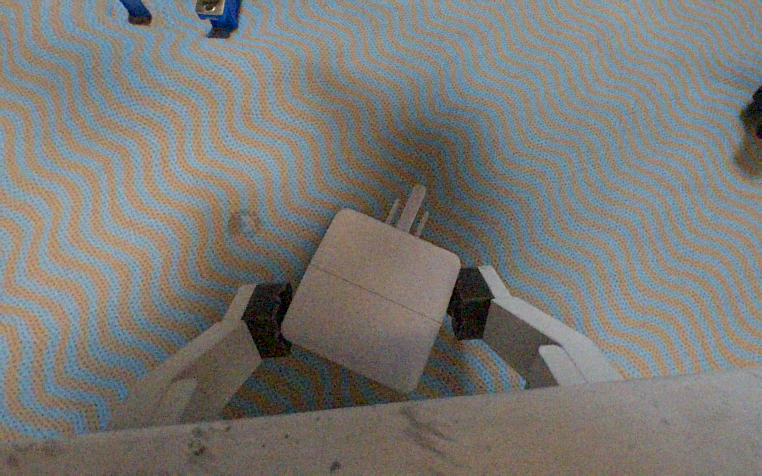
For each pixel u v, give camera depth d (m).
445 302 0.082
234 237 0.125
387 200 0.133
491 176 0.139
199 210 0.126
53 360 0.109
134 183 0.126
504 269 0.129
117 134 0.125
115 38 0.130
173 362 0.066
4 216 0.120
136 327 0.114
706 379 0.051
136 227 0.123
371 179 0.135
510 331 0.078
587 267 0.132
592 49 0.162
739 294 0.134
